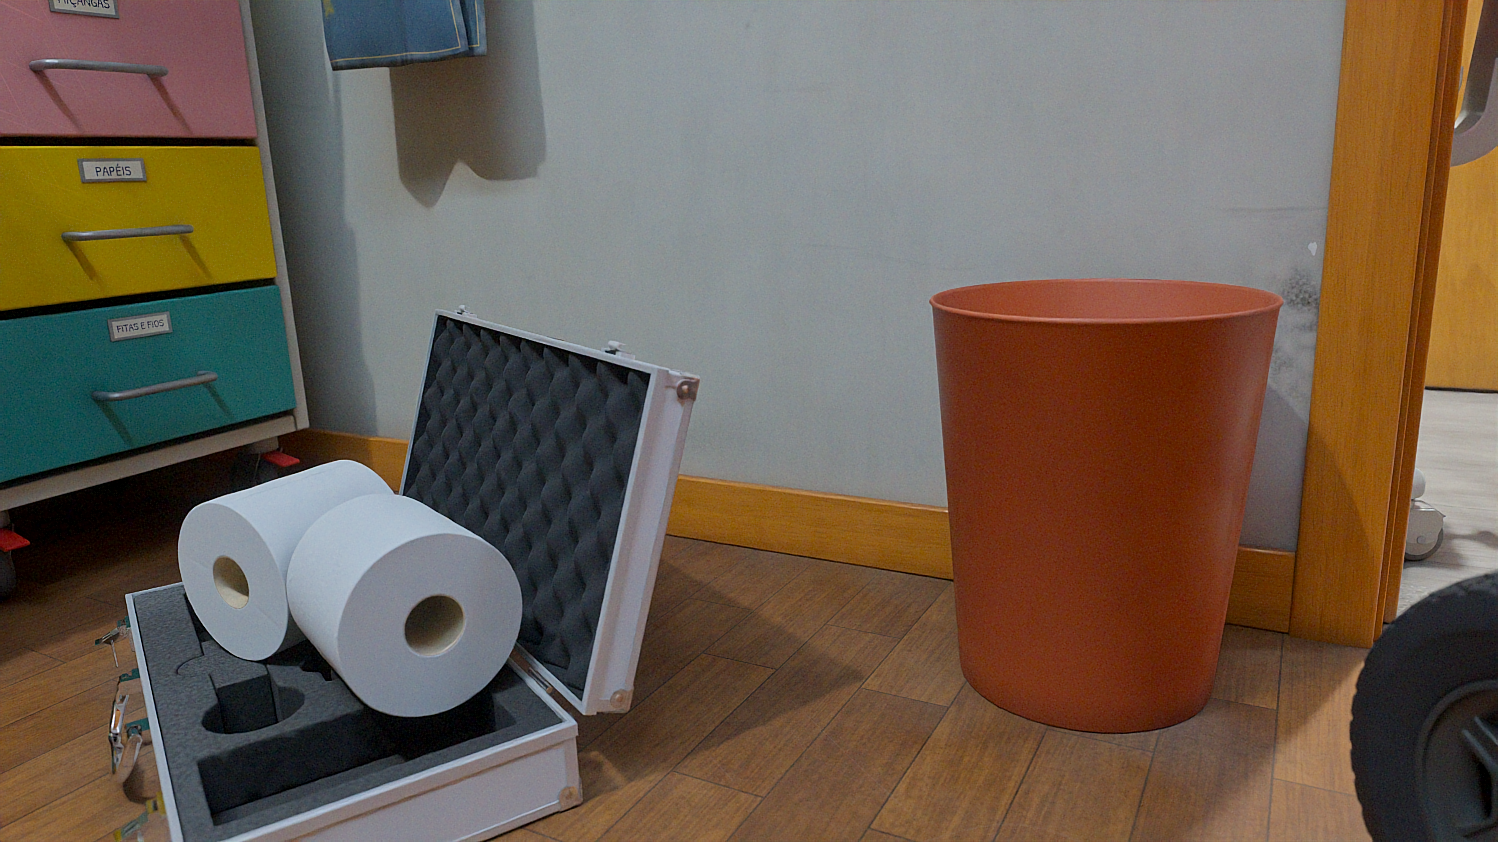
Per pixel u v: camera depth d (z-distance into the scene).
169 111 1.028
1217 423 0.625
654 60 0.994
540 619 0.699
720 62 0.960
